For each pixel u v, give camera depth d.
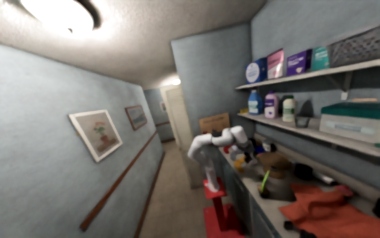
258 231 0.814
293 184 0.702
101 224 0.922
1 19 0.498
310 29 0.615
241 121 1.326
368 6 0.428
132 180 1.471
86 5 0.529
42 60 0.799
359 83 0.495
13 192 0.540
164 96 1.321
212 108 1.250
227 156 1.162
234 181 1.112
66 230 0.697
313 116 0.708
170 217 1.425
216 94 1.206
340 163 0.633
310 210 0.530
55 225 0.655
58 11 0.459
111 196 1.087
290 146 0.935
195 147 0.717
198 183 1.766
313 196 0.564
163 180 2.140
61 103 0.852
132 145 1.682
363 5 0.438
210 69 1.125
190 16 0.774
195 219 1.330
